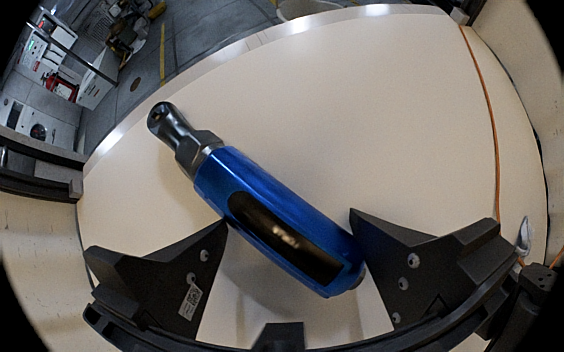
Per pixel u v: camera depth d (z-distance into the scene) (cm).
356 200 12.7
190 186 15.0
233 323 12.2
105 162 18.2
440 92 12.9
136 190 16.1
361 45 15.0
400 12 15.7
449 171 11.6
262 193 9.7
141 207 15.6
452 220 10.9
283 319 11.8
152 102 18.4
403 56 14.1
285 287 12.3
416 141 12.6
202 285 7.4
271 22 118.5
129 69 146.7
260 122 15.0
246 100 15.6
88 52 186.9
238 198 9.5
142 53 147.7
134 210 15.8
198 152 11.1
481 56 12.2
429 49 13.8
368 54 14.7
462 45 13.1
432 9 15.2
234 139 15.1
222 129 15.4
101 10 83.2
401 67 13.9
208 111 16.1
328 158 13.6
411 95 13.3
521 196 8.4
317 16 17.0
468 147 11.5
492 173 10.4
